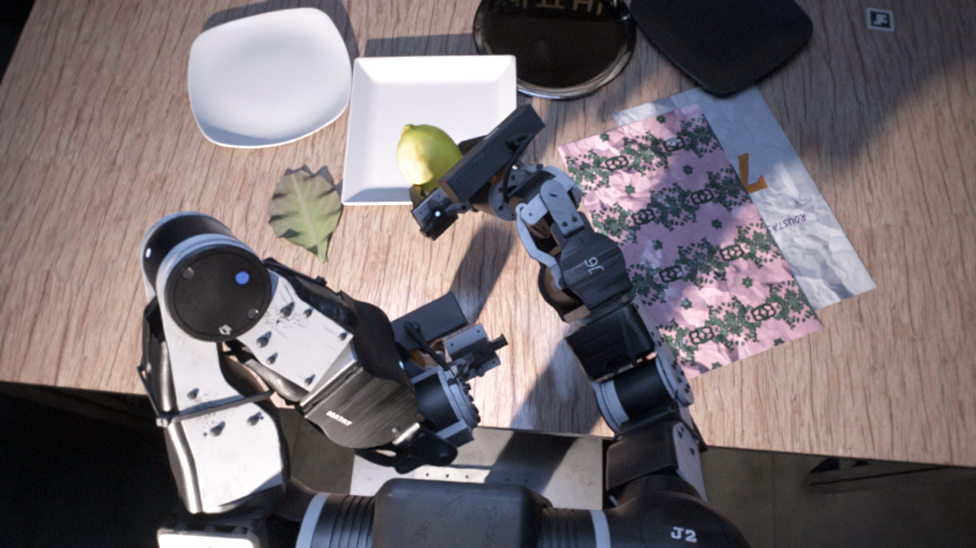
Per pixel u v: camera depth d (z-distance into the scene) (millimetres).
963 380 915
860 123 1061
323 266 972
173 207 1005
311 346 402
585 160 1033
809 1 1148
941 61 1105
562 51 1106
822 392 909
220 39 1097
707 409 901
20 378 913
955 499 1599
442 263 974
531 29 1122
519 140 637
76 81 1085
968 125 1061
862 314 949
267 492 427
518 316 946
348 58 1078
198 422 383
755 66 1067
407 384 440
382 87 1072
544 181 650
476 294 958
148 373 396
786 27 1099
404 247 983
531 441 1182
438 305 551
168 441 419
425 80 1072
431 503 414
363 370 417
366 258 977
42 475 1613
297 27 1111
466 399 509
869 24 1131
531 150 1041
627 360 634
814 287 962
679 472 511
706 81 1051
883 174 1029
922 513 1588
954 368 921
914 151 1043
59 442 1641
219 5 1140
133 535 1566
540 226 661
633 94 1078
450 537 407
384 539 407
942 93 1082
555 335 937
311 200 1005
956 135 1054
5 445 1637
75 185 1018
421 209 731
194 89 1061
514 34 1118
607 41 1114
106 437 1646
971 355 928
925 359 926
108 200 1009
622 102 1072
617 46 1110
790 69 1097
